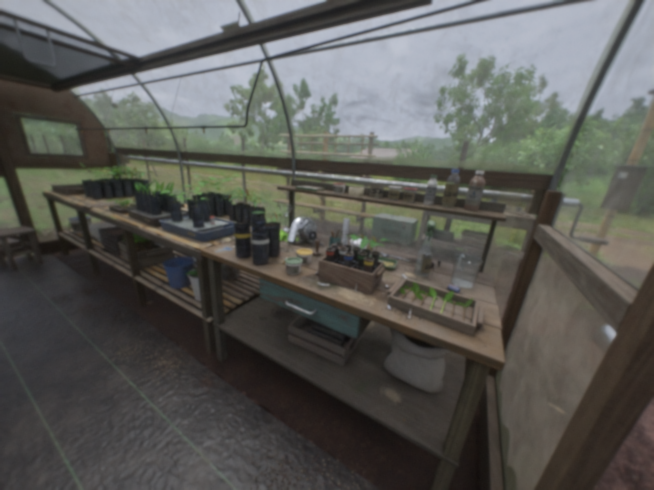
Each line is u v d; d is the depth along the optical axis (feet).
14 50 5.502
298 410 4.428
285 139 65.832
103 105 120.864
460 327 2.703
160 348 5.606
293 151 6.174
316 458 3.717
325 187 5.753
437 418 3.446
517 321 4.372
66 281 8.100
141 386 4.674
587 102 3.265
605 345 6.455
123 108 31.497
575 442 1.715
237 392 4.684
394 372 3.988
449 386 3.971
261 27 3.971
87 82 7.480
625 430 1.507
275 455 3.729
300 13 3.673
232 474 3.471
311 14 3.512
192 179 42.900
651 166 30.579
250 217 6.254
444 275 4.154
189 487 3.305
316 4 3.522
